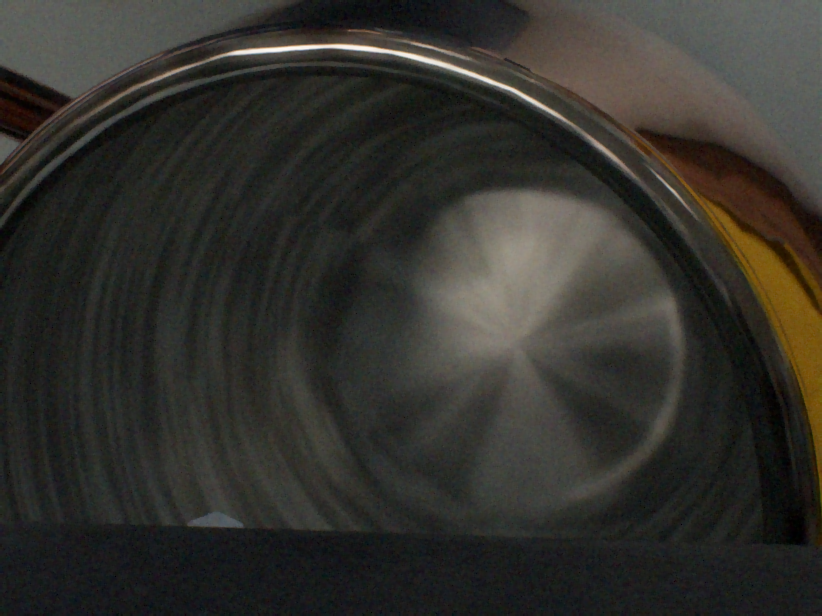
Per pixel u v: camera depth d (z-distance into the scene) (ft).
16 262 0.506
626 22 0.487
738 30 0.690
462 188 0.720
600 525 0.701
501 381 0.717
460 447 0.724
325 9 0.438
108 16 0.768
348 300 0.734
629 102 0.407
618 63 0.428
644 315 0.700
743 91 0.690
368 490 0.721
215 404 0.681
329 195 0.705
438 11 0.429
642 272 0.700
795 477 0.358
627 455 0.704
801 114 0.684
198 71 0.393
